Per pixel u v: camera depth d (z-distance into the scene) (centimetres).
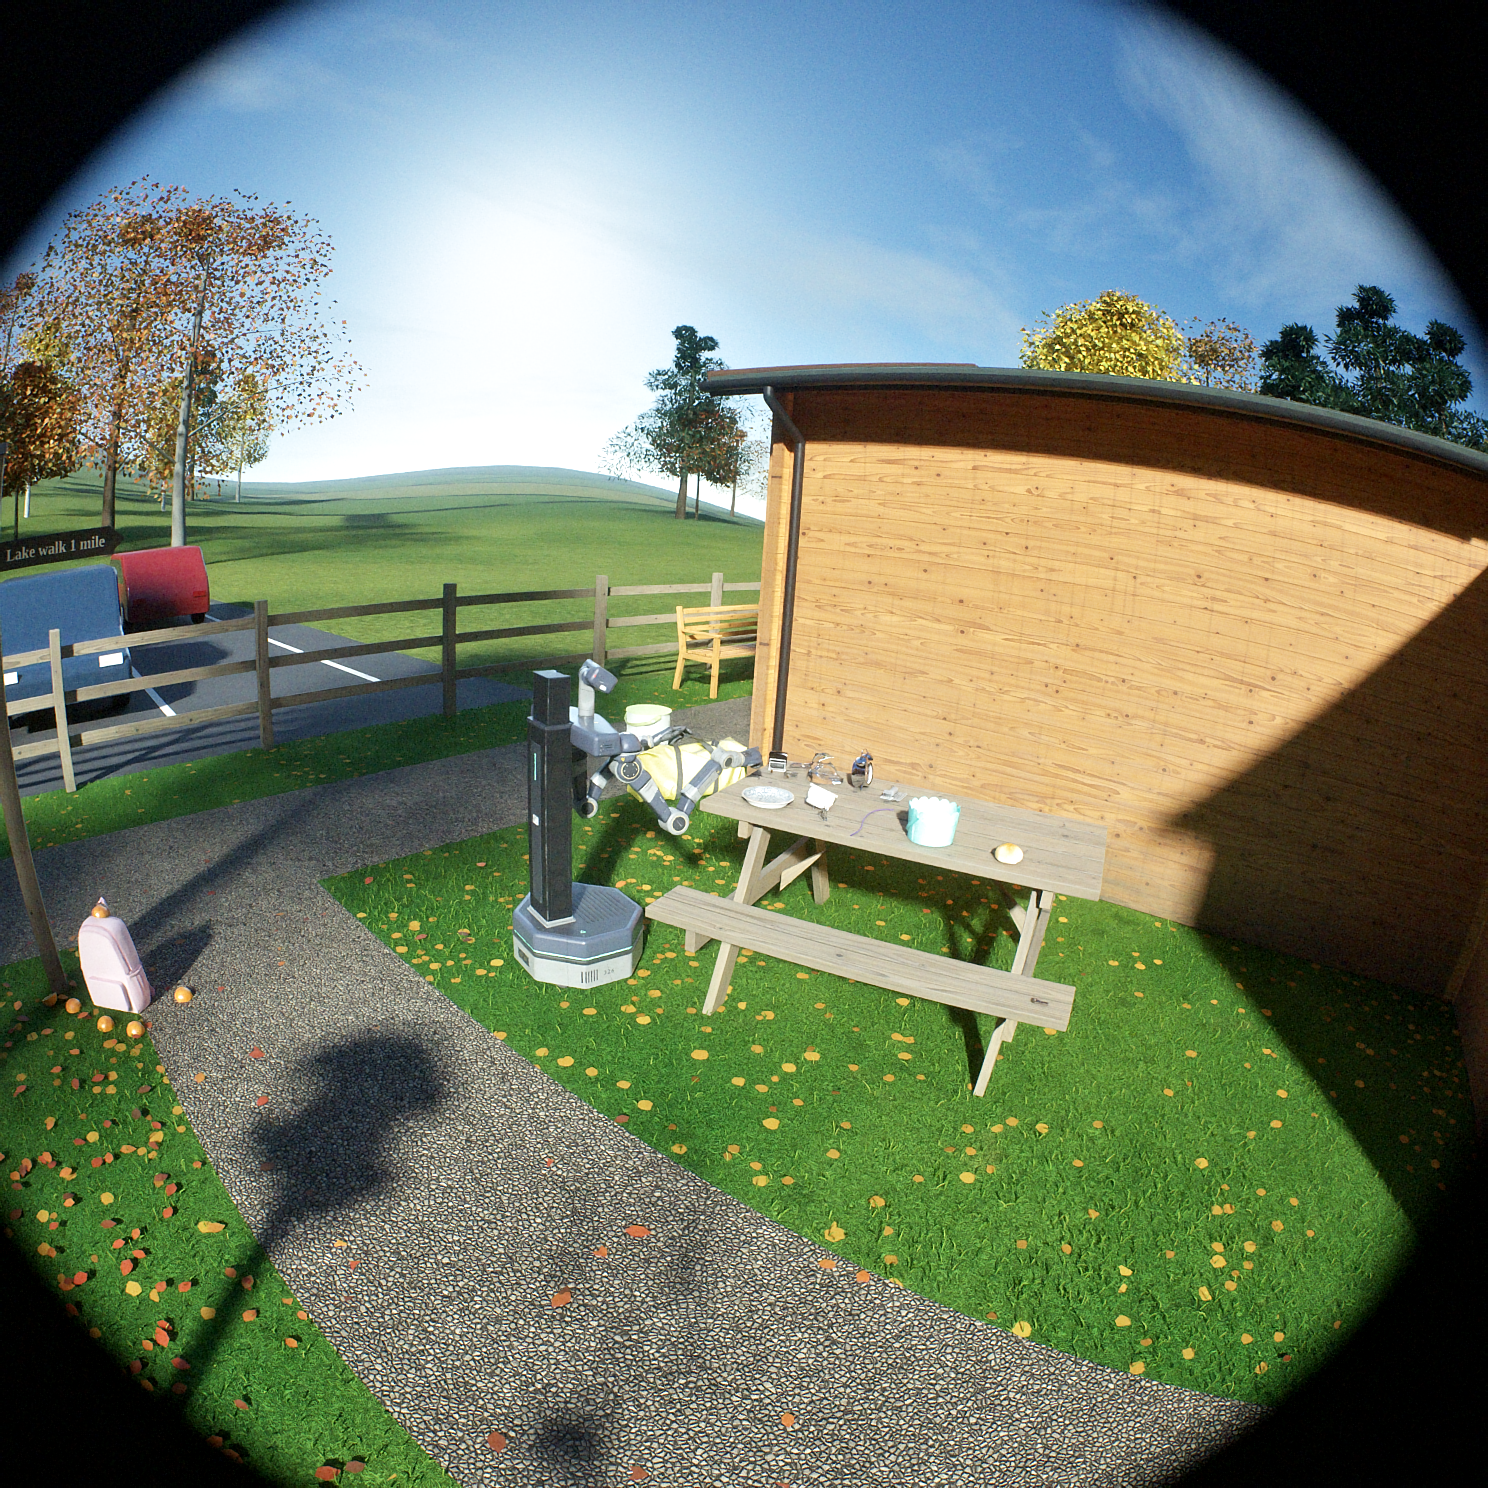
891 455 441.3
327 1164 188.7
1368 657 285.3
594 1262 172.4
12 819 202.9
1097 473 365.7
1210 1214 175.0
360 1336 131.7
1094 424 360.2
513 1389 127.2
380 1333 134.6
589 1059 261.0
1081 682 394.3
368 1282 149.9
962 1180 207.2
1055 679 403.7
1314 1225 155.4
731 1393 133.1
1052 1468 100.2
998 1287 163.3
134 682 460.9
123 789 443.9
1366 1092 212.2
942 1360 140.6
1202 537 335.7
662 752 516.4
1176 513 342.3
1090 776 399.1
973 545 420.5
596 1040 272.3
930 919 379.8
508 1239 176.0
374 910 345.1
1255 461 307.1
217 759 526.0
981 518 414.1
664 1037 277.9
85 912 287.2
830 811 304.1
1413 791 274.9
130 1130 171.3
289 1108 208.0
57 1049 193.3
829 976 326.0
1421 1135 175.6
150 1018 230.5
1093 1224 181.8
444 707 690.4
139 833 382.5
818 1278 171.1
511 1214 185.5
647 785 290.5
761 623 511.9
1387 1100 203.1
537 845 297.9
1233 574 328.5
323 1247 157.2
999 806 320.2
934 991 237.6
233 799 454.1
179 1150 173.6
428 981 295.6
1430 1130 176.0
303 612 565.2
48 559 201.0
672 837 463.5
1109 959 339.6
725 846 455.9
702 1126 231.8
